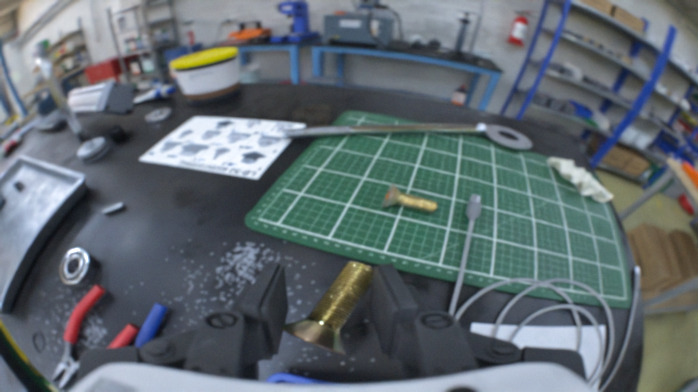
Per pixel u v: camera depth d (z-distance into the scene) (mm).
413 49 1365
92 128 403
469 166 325
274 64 2155
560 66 1237
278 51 2010
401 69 1989
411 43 1463
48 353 101
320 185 286
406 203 254
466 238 240
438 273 217
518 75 1688
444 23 1484
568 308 189
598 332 161
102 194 264
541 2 1002
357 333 180
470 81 1920
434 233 247
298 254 228
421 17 1482
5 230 188
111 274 191
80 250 188
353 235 242
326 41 1307
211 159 316
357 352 169
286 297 107
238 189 281
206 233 237
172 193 272
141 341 140
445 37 1602
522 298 201
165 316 172
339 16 1184
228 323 62
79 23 1338
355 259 228
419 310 80
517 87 1820
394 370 158
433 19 1474
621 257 226
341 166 310
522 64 1594
